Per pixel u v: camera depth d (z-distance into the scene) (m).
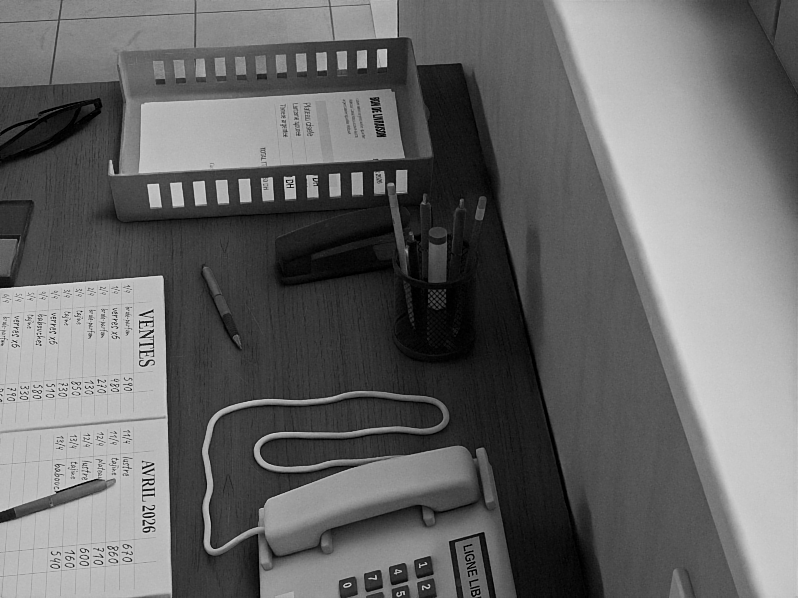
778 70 1.157
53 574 1.341
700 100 1.127
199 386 1.537
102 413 1.490
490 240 1.712
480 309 1.624
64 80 3.379
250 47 1.899
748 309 0.951
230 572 1.358
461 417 1.503
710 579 0.947
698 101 1.126
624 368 1.154
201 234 1.722
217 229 1.729
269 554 1.328
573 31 1.201
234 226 1.733
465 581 1.259
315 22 3.561
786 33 1.070
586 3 1.233
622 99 1.128
